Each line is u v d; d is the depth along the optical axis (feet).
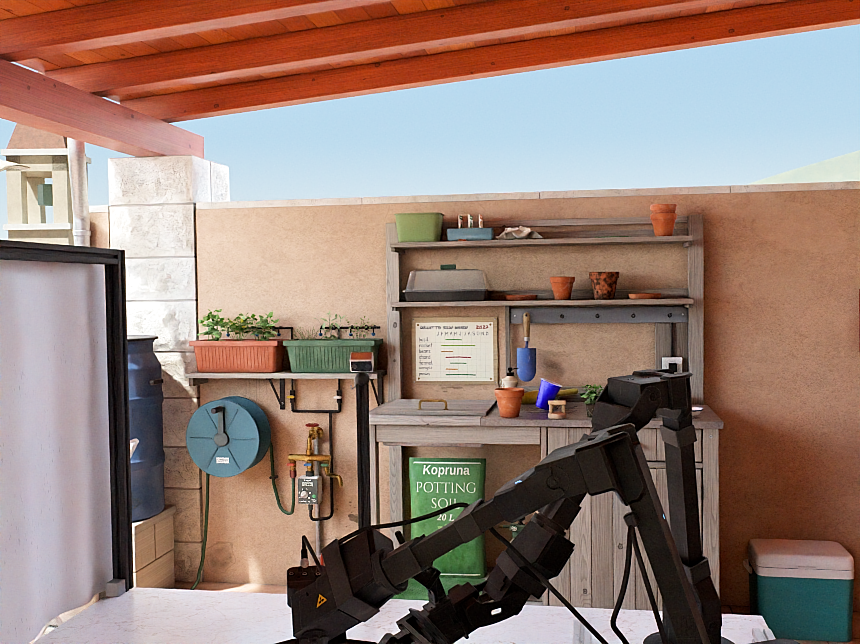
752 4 12.902
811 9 12.847
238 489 14.483
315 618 2.878
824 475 12.921
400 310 13.721
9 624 4.959
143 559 13.353
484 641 5.035
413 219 13.133
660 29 13.217
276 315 14.265
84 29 10.381
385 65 13.948
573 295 13.343
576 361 13.474
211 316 13.964
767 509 13.074
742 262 13.010
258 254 14.281
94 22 10.356
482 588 3.747
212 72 12.286
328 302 14.109
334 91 14.104
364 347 13.407
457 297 12.899
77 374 5.662
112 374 5.914
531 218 13.513
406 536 14.027
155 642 5.086
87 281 5.804
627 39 13.304
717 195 13.037
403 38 11.812
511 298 12.987
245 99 14.362
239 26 11.640
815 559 11.791
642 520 2.567
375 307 13.981
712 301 13.103
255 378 14.365
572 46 13.446
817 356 12.879
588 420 11.547
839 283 12.792
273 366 13.713
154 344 14.608
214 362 13.858
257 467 14.413
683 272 13.159
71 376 5.619
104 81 12.566
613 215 13.303
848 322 12.790
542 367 13.566
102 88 12.575
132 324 14.627
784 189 12.875
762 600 11.943
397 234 13.611
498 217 13.599
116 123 13.007
